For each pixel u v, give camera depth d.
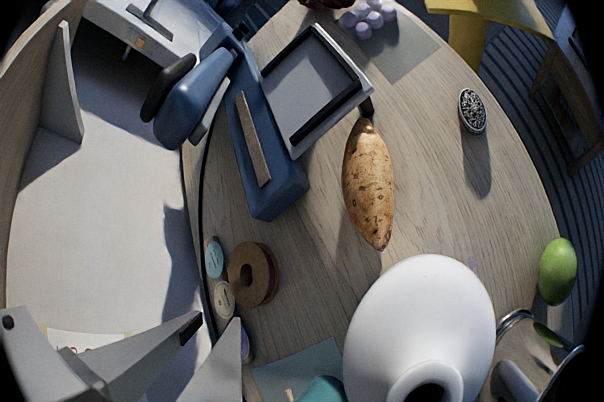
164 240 0.323
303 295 0.235
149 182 0.345
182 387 0.210
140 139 0.361
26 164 0.089
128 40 0.262
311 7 0.285
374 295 0.091
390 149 0.211
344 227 0.225
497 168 0.141
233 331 0.101
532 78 0.464
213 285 0.294
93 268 0.178
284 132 0.230
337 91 0.204
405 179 0.198
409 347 0.065
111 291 0.191
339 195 0.234
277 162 0.230
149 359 0.059
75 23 0.122
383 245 0.161
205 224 0.347
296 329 0.231
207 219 0.346
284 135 0.229
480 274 0.138
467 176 0.161
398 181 0.202
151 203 0.330
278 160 0.230
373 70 0.235
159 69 0.524
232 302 0.268
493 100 0.146
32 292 0.066
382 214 0.162
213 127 0.387
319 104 0.213
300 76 0.233
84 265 0.165
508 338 0.081
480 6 0.168
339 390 0.173
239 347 0.085
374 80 0.233
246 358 0.243
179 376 0.217
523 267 0.106
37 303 0.069
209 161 0.372
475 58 0.346
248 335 0.264
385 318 0.079
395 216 0.198
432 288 0.072
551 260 0.064
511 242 0.121
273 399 0.224
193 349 0.264
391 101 0.218
